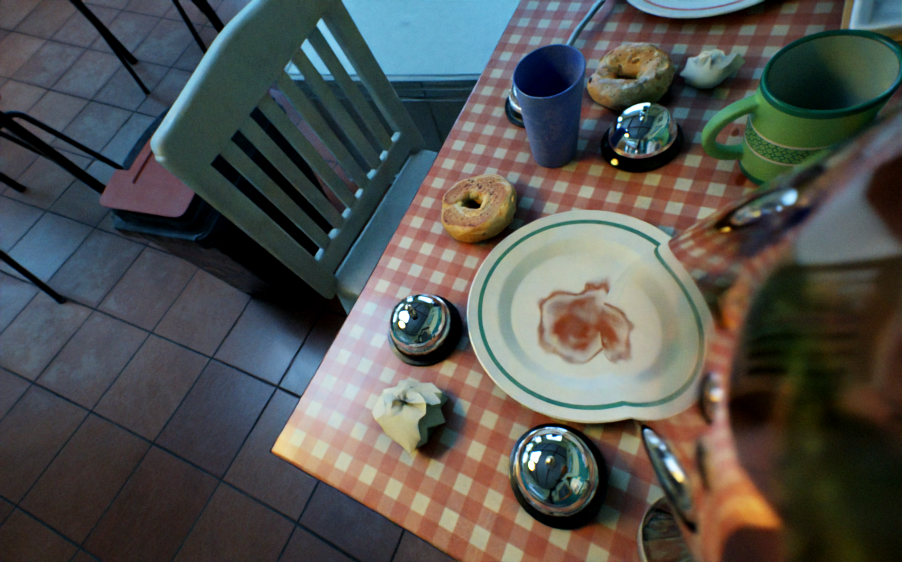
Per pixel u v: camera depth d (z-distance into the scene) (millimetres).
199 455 1430
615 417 469
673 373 55
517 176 646
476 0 1339
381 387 561
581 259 566
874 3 597
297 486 1319
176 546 1334
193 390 1530
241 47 798
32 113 2376
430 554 1172
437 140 1461
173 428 1489
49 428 1594
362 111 1011
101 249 1898
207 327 1625
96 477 1480
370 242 1068
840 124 463
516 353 528
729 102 615
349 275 1042
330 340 1490
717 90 627
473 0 1342
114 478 1464
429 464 511
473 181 625
